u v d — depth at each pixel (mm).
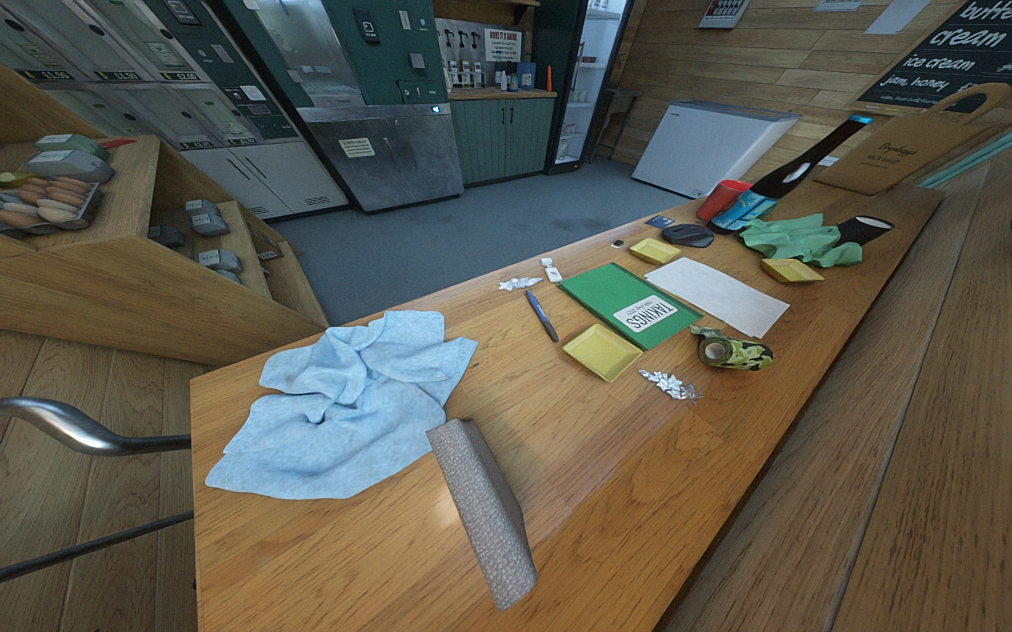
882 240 584
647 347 318
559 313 369
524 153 2553
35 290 498
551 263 454
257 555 184
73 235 499
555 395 281
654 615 174
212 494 207
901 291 432
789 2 1839
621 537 201
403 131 1670
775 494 224
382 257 1709
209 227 995
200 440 233
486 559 126
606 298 378
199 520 196
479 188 2618
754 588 170
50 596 377
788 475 234
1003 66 1460
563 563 189
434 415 242
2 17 895
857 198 771
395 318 340
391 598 173
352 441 233
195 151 1397
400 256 1727
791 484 224
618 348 325
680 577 187
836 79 1890
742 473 237
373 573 181
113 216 555
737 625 158
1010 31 1397
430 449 235
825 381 329
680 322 351
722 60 2251
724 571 191
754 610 160
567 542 197
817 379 313
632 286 401
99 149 762
